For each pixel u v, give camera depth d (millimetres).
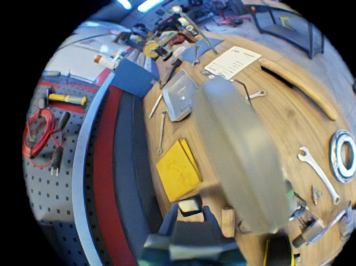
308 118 148
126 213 284
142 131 512
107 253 130
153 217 331
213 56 339
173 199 325
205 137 53
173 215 140
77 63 205
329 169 105
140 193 347
